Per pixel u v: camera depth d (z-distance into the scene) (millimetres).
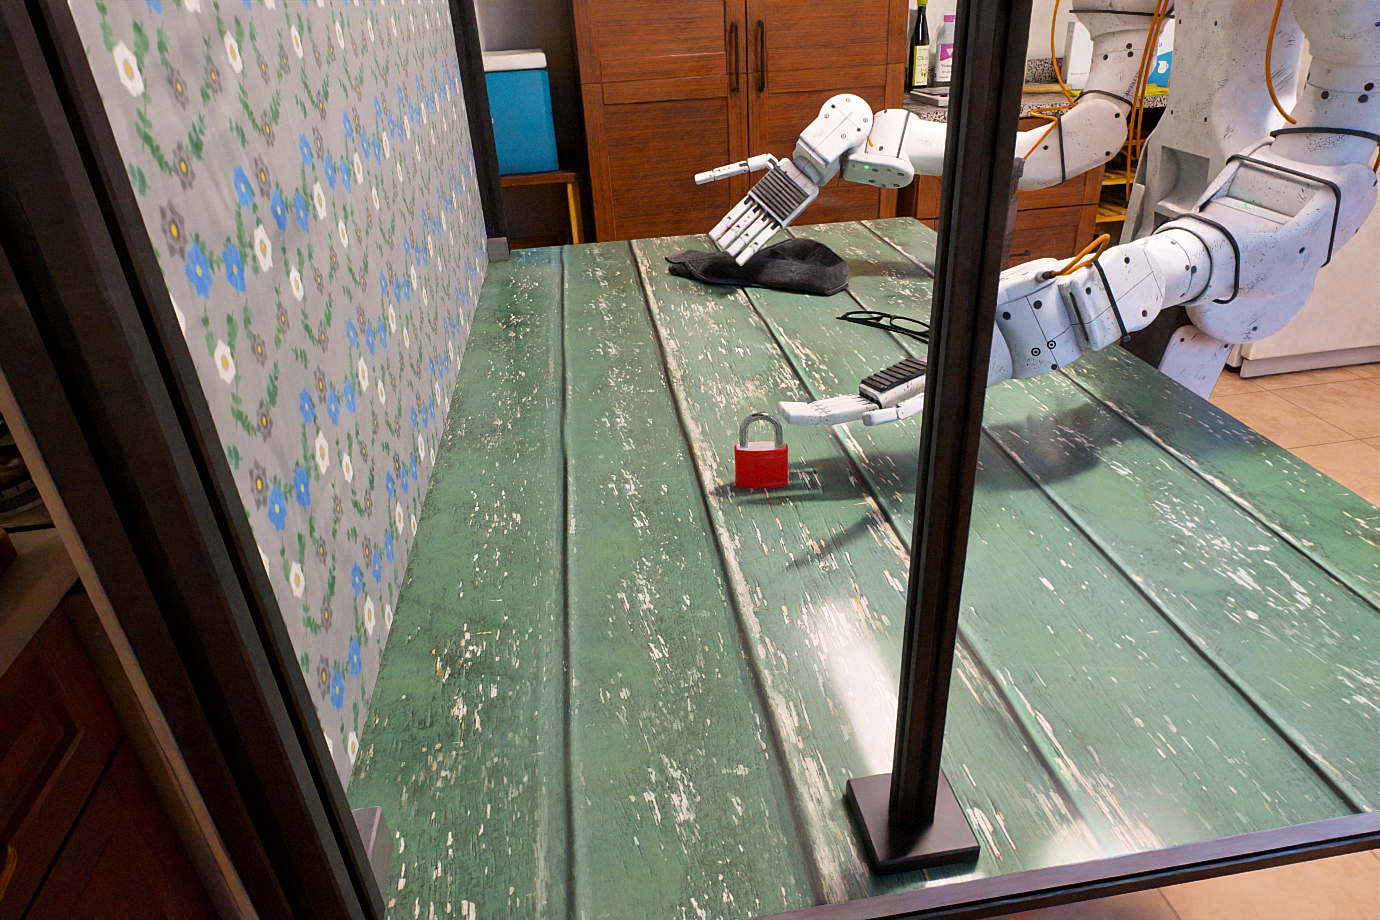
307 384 555
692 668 628
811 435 943
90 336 271
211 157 446
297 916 413
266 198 518
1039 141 1239
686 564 742
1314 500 782
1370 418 2570
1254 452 864
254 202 498
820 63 2333
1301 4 843
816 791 527
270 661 367
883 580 709
